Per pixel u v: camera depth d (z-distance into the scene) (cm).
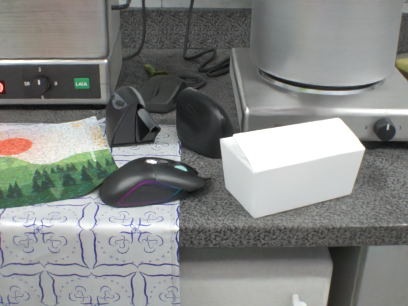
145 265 69.4
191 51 122.0
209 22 121.3
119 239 67.7
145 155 82.2
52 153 82.1
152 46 123.2
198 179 73.2
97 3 87.2
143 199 70.4
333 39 81.7
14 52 90.1
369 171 79.5
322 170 69.8
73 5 87.2
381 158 82.8
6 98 93.3
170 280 70.5
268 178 66.8
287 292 74.2
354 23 80.8
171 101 94.9
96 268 69.5
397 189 75.5
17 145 83.9
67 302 71.8
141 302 71.9
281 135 70.3
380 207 71.7
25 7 87.1
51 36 89.2
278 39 85.1
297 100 84.3
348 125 82.7
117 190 70.0
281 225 68.2
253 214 69.1
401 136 83.7
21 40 89.3
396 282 76.2
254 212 68.7
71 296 71.4
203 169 79.3
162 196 71.0
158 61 116.3
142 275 70.0
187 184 71.7
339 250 86.7
